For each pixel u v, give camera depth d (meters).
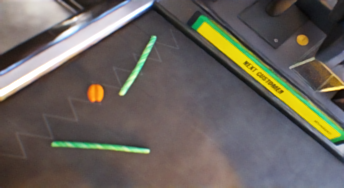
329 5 0.541
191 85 0.485
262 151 0.505
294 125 0.539
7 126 0.383
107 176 0.412
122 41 0.460
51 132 0.399
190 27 0.496
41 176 0.385
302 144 0.536
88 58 0.437
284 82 0.502
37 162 0.386
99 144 0.412
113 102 0.436
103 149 0.418
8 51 0.385
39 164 0.387
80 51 0.436
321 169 0.539
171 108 0.465
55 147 0.397
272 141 0.516
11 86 0.380
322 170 0.539
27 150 0.385
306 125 0.521
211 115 0.486
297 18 0.587
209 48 0.487
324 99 0.576
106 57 0.446
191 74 0.489
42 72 0.406
